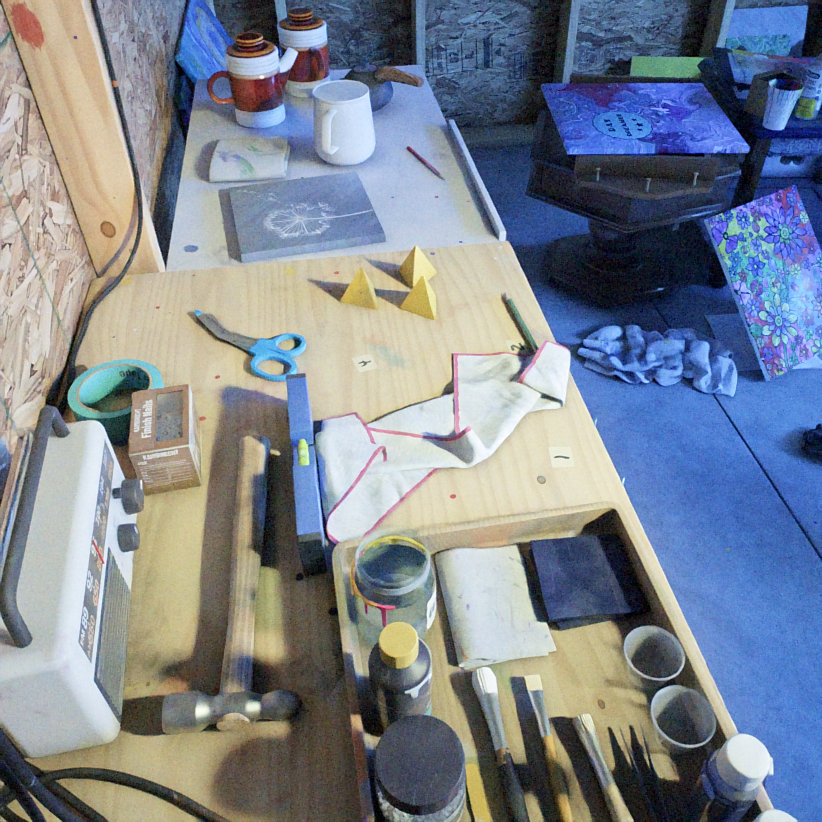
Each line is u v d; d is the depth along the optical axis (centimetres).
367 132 153.8
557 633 64.9
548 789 55.6
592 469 79.2
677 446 206.5
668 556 180.0
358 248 134.2
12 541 51.0
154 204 154.3
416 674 53.3
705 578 175.5
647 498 193.1
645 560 66.7
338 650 64.3
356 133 152.1
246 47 163.1
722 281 259.3
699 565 178.1
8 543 56.0
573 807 54.7
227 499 76.6
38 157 91.1
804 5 338.3
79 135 95.5
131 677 62.7
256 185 148.1
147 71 162.6
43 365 85.3
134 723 59.8
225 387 89.1
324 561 68.7
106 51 91.5
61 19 86.6
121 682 59.5
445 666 62.8
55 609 51.8
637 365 225.1
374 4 310.2
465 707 60.2
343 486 76.0
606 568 68.3
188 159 160.8
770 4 335.6
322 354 93.5
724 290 260.6
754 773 47.1
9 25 86.2
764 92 223.2
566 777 56.2
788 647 162.6
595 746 56.6
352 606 66.9
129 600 65.0
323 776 56.8
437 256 109.7
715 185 221.3
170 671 63.0
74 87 91.6
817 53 346.0
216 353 93.7
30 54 88.5
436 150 163.2
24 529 51.9
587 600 65.9
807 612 168.8
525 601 66.7
